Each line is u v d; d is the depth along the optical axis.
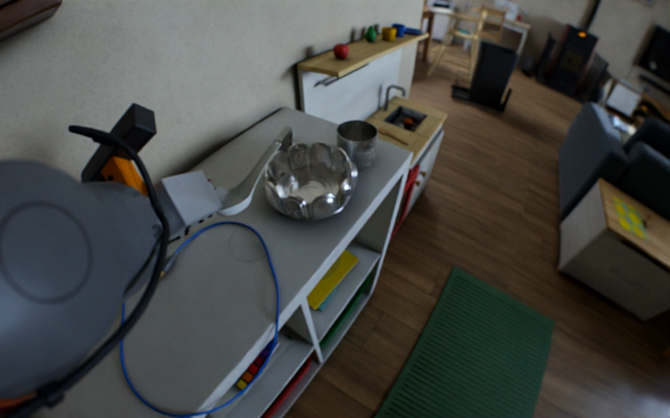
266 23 0.498
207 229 0.420
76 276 0.083
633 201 0.908
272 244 0.400
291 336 0.660
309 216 0.406
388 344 1.000
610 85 2.544
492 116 2.203
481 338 0.978
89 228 0.098
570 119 2.357
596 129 1.123
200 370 0.280
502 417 0.762
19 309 0.056
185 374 0.275
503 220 1.392
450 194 1.526
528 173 1.671
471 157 1.767
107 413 0.229
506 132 2.026
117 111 0.343
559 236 1.304
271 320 0.325
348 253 0.800
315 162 0.500
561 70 2.884
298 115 0.647
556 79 3.031
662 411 0.578
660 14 1.574
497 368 0.889
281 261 0.381
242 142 0.577
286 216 0.435
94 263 0.095
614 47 2.374
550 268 1.173
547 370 0.853
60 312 0.072
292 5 0.522
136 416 0.233
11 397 0.063
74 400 0.230
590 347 0.877
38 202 0.073
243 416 0.528
